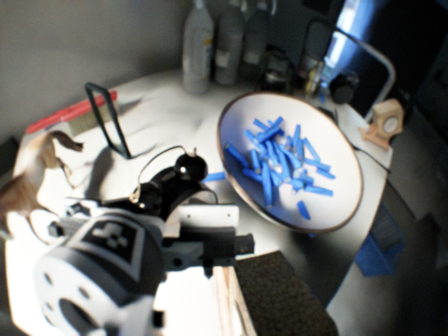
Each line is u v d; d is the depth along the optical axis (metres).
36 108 0.308
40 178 0.161
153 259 0.075
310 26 0.590
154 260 0.076
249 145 0.375
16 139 0.285
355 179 0.292
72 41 0.296
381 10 1.024
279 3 0.642
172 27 0.480
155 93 0.465
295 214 0.287
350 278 1.012
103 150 0.323
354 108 1.841
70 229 0.093
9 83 0.195
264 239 0.270
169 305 0.191
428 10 0.569
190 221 0.115
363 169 0.408
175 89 0.487
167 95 0.464
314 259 0.255
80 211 0.101
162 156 0.338
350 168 0.317
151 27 0.437
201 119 0.419
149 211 0.153
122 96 0.443
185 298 0.201
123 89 0.465
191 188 0.190
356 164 0.306
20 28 0.150
